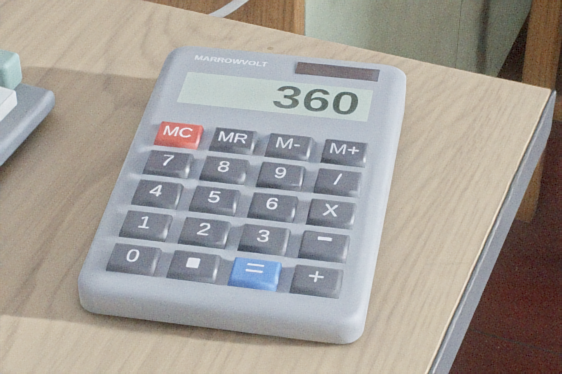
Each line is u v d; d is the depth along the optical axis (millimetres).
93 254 482
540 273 1593
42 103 555
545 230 1653
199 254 478
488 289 1572
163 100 546
